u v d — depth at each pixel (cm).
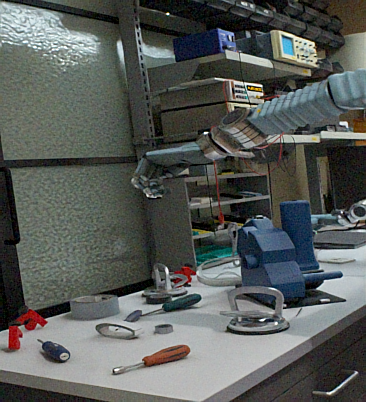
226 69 229.0
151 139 212.2
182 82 208.4
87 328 136.5
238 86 204.6
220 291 167.6
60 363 110.1
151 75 215.2
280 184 316.0
